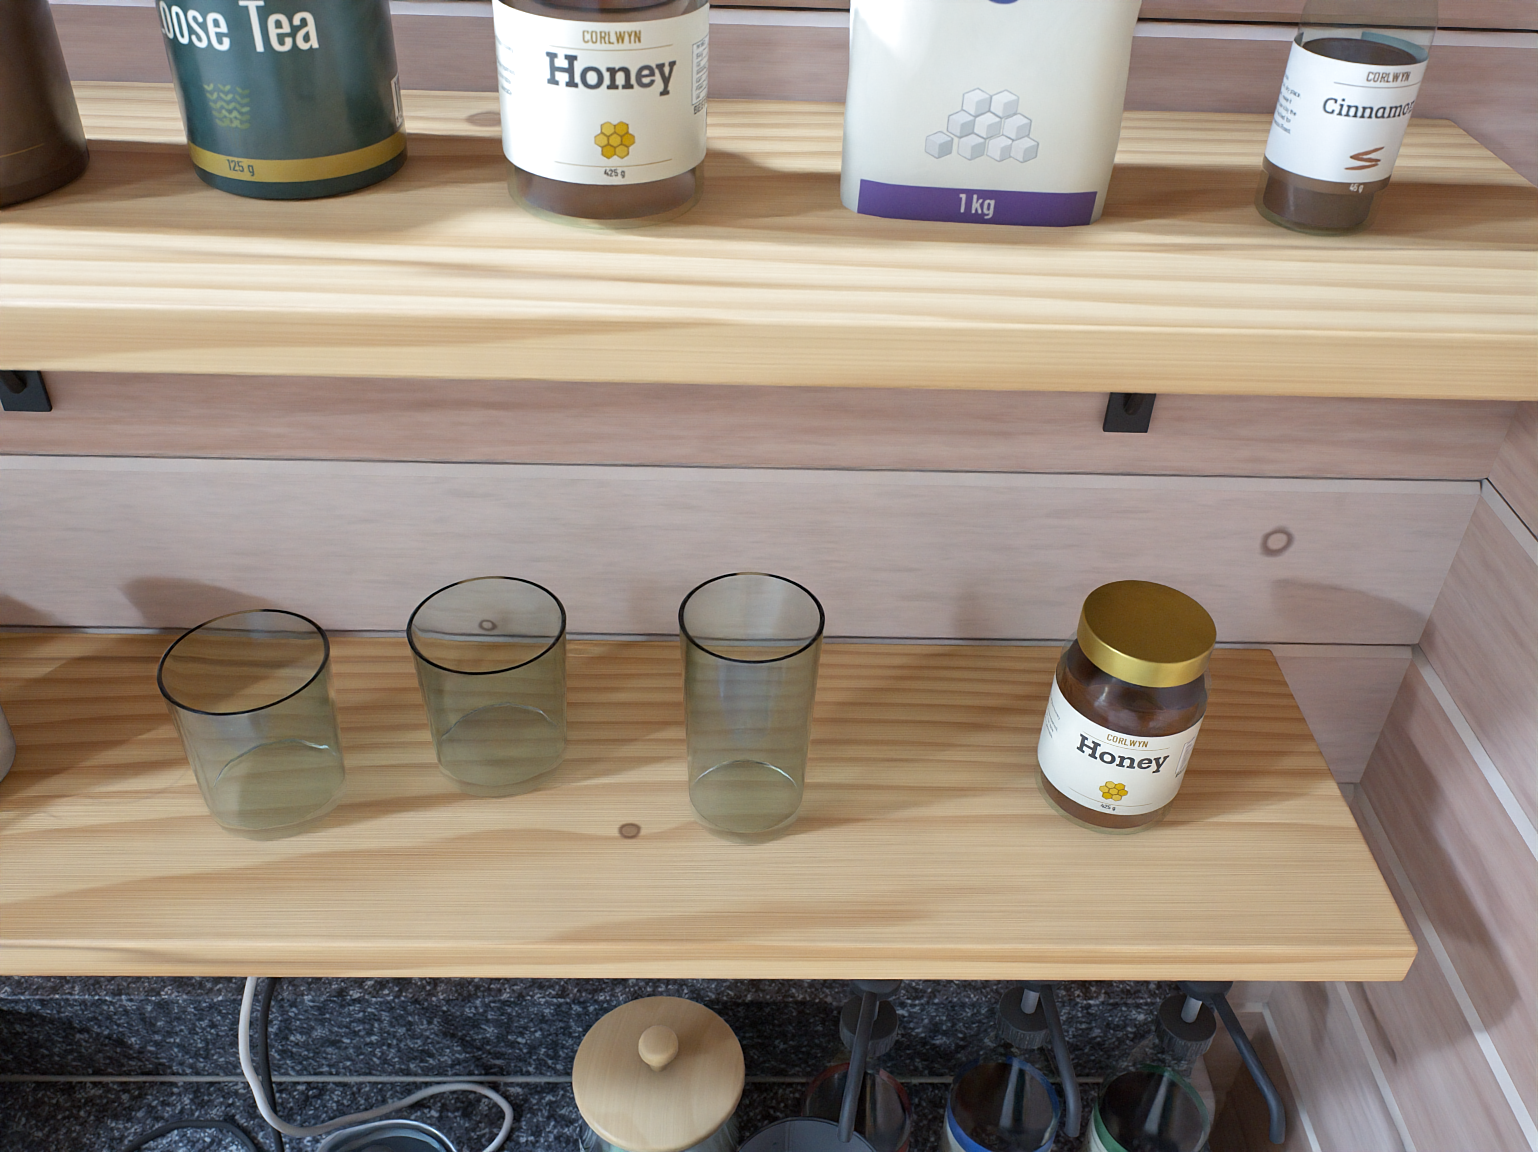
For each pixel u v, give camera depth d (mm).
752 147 557
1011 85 466
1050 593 788
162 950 617
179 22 462
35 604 778
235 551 758
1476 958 749
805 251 474
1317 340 441
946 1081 1043
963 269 467
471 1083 1024
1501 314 452
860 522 755
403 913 633
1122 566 777
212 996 969
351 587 775
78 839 662
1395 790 841
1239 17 598
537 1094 1025
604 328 433
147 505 738
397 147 514
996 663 793
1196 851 680
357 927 625
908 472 741
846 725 746
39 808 677
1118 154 566
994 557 771
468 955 624
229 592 776
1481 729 747
